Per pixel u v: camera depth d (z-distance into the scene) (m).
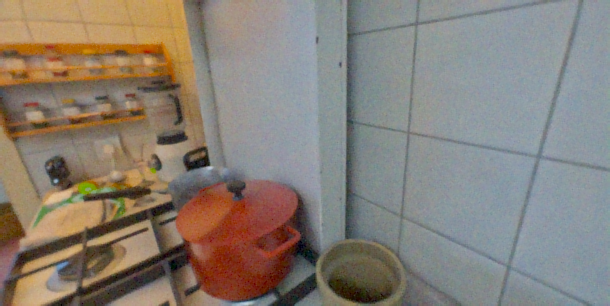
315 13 0.303
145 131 1.114
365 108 0.424
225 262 0.382
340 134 0.381
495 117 0.281
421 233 0.397
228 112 0.741
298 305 0.448
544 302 0.289
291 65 0.444
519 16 0.245
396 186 0.413
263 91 0.545
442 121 0.328
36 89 0.878
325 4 0.309
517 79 0.258
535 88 0.249
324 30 0.317
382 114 0.400
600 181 0.230
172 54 1.115
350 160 0.484
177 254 0.541
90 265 0.538
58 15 0.872
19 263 0.560
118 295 0.479
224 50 0.661
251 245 0.381
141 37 1.031
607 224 0.233
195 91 1.212
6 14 0.793
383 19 0.357
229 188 0.445
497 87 0.272
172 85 0.870
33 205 0.930
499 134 0.282
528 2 0.238
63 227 0.657
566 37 0.225
